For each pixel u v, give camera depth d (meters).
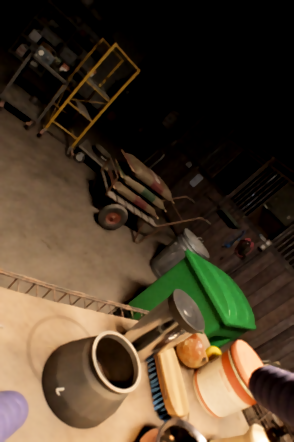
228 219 4.107
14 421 0.072
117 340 0.371
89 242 2.171
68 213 2.234
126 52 7.290
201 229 4.386
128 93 6.751
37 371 0.323
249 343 3.098
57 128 3.655
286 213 3.489
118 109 8.703
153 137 6.778
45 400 0.301
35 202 1.950
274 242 3.437
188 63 8.261
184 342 0.582
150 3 6.410
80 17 6.214
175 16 5.924
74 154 3.446
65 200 2.354
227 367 0.535
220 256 3.917
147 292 1.598
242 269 3.587
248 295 3.376
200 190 4.714
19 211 1.722
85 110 3.123
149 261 2.891
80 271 1.802
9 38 5.696
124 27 6.766
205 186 4.677
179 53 7.932
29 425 0.261
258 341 3.037
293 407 0.064
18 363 0.310
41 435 0.262
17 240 1.520
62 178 2.629
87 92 7.753
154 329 0.414
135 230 3.235
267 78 6.644
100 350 0.409
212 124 5.417
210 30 7.438
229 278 1.620
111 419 0.352
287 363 2.665
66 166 2.935
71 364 0.312
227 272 3.722
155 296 1.543
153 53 7.565
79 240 2.072
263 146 8.490
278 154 8.200
